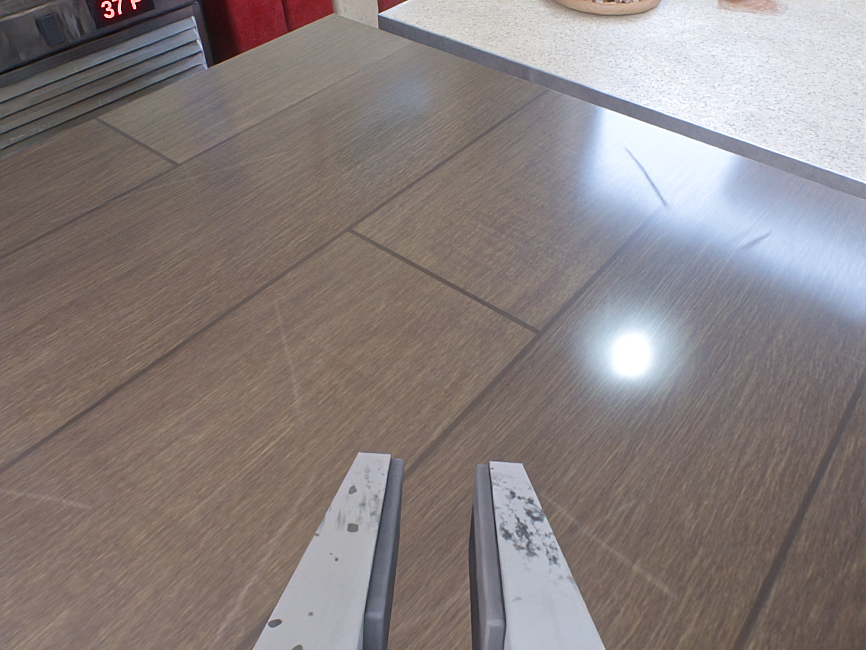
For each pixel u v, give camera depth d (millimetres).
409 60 726
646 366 426
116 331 448
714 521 352
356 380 418
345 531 80
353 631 64
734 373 421
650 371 423
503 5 1028
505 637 69
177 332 447
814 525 350
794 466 375
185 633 314
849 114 797
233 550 342
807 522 351
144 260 498
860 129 773
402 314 458
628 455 380
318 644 63
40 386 416
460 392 412
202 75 703
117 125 633
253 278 484
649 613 319
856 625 315
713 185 563
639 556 339
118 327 451
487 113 647
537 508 87
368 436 389
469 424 395
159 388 414
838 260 496
